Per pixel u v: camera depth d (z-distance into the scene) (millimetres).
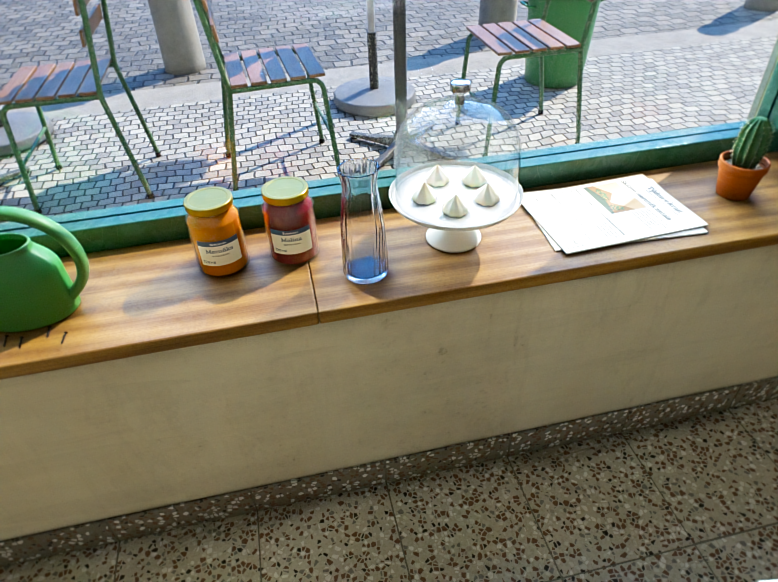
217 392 1057
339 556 1224
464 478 1357
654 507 1284
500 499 1312
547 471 1363
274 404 1110
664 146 1256
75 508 1173
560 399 1305
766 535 1226
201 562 1225
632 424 1428
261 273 1039
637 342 1236
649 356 1277
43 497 1131
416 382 1160
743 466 1354
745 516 1260
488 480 1350
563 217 1131
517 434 1345
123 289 1017
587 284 1092
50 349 906
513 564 1198
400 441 1272
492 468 1374
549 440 1390
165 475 1170
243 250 1036
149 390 1017
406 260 1053
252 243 1113
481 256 1054
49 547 1225
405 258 1058
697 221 1104
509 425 1325
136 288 1018
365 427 1215
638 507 1285
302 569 1206
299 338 1018
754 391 1456
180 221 1114
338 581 1184
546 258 1042
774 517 1256
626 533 1240
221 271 1023
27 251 895
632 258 1034
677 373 1342
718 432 1430
